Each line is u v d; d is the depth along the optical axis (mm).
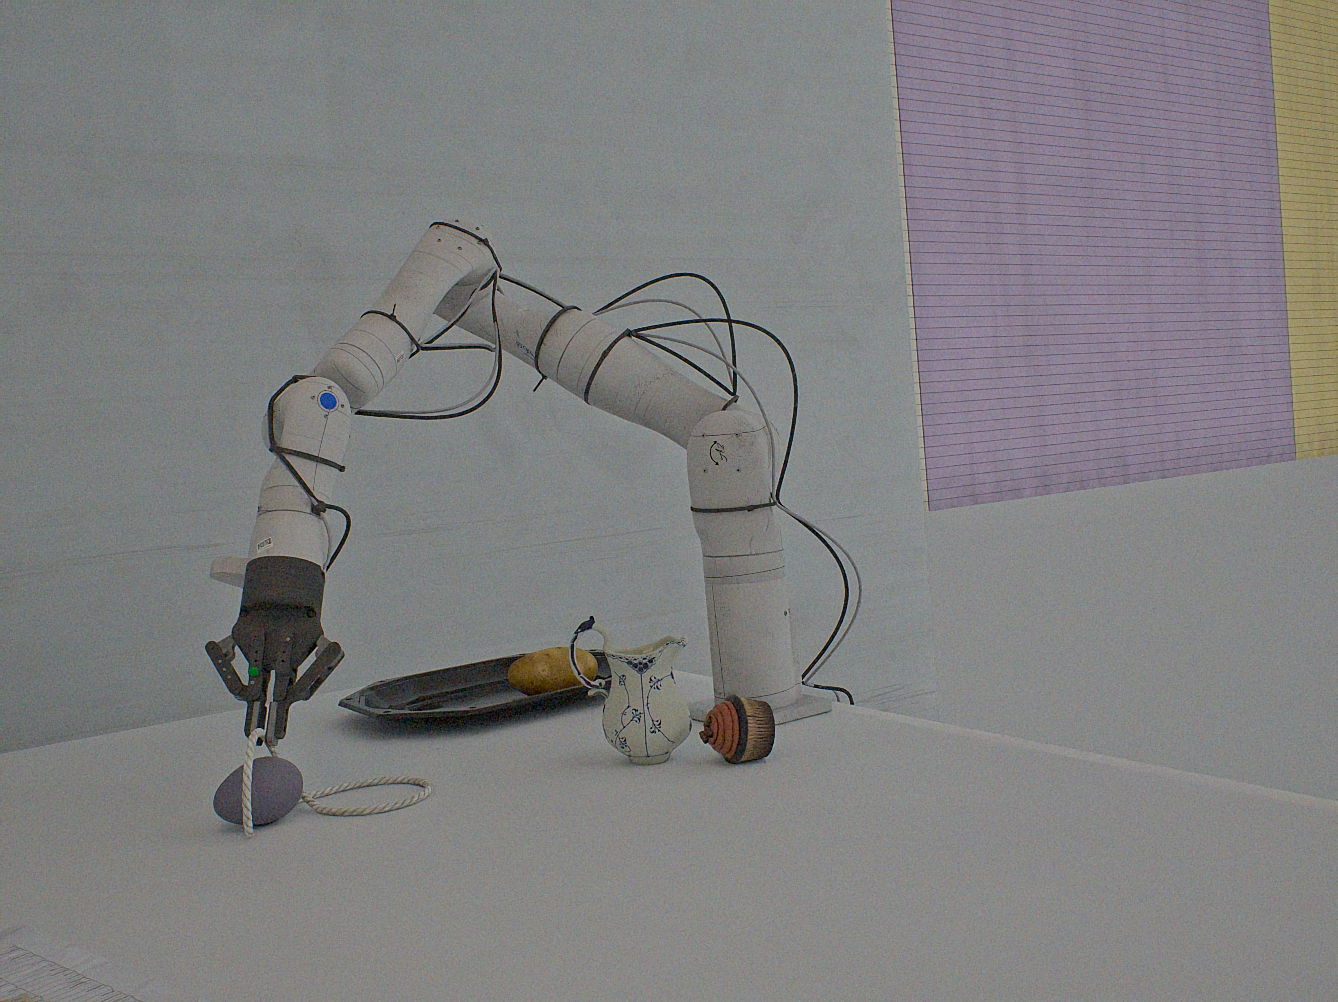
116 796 1231
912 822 941
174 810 1159
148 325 2090
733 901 811
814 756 1158
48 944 837
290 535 1156
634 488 2619
